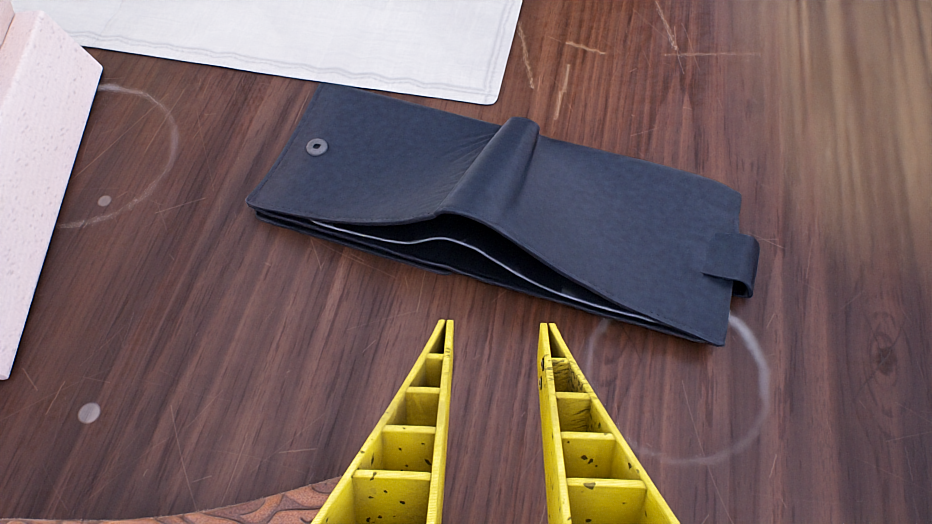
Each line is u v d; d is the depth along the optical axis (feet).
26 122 0.888
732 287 0.849
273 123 0.994
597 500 0.477
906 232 0.894
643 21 1.091
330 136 0.948
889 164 0.948
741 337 0.823
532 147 0.887
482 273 0.847
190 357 0.817
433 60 1.047
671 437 0.765
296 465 0.754
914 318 0.833
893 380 0.795
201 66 1.051
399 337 0.827
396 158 0.917
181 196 0.932
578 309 0.843
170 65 1.053
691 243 0.853
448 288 0.859
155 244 0.895
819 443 0.760
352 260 0.880
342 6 1.108
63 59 0.968
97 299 0.856
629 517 0.486
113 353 0.820
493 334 0.828
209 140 0.979
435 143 0.934
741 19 1.091
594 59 1.051
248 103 1.013
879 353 0.811
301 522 0.610
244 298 0.855
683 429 0.769
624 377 0.800
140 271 0.875
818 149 0.962
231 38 1.073
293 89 1.026
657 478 0.743
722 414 0.777
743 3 1.109
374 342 0.824
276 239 0.897
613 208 0.875
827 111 0.996
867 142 0.967
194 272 0.874
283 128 0.989
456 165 0.888
